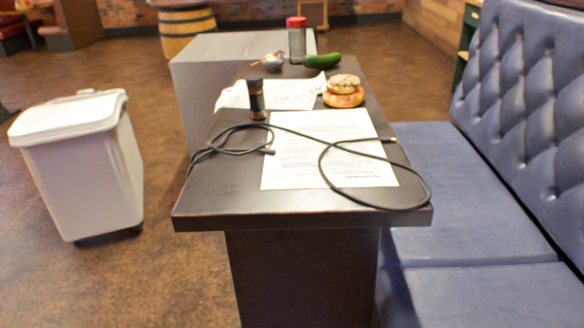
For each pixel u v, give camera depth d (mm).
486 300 753
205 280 1760
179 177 2567
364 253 710
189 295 1689
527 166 979
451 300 759
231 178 666
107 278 1800
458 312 733
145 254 1933
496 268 824
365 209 570
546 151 917
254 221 585
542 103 949
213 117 2162
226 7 6906
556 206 847
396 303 764
